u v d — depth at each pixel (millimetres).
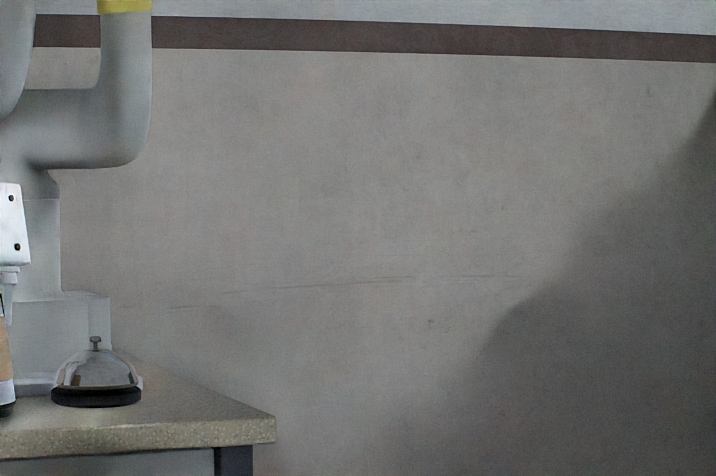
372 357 2206
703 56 2378
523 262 2283
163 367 2100
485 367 2269
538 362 2300
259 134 2133
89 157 1666
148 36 1669
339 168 2176
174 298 2101
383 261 2206
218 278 2122
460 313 2251
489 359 2271
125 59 1640
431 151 2224
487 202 2258
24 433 1428
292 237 2156
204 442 1490
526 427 2298
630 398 2359
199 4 2095
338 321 2186
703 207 2390
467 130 2242
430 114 2221
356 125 2182
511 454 2291
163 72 2082
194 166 2103
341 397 2192
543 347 2301
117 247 2070
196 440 1487
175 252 2099
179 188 2097
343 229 2182
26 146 1666
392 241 2209
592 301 2327
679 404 2391
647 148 2349
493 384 2275
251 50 2123
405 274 2218
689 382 2395
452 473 2259
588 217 2318
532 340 2294
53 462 1459
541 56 2279
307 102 2155
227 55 2112
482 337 2265
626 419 2358
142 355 2089
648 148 2350
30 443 1430
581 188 2312
